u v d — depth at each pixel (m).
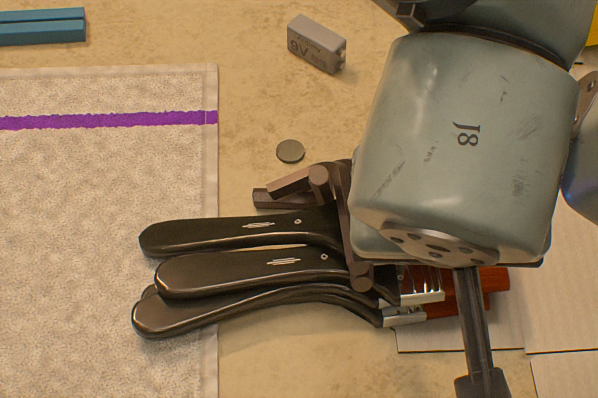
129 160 0.953
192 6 1.053
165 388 0.841
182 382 0.844
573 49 0.563
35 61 1.017
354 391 0.845
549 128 0.541
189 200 0.931
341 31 1.037
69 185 0.939
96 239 0.911
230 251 0.870
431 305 0.869
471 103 0.534
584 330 0.869
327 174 0.804
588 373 0.849
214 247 0.881
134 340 0.863
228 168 0.954
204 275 0.857
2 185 0.939
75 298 0.882
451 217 0.528
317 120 0.982
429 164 0.532
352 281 0.804
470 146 0.531
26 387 0.842
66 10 1.030
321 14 1.048
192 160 0.953
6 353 0.857
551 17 0.543
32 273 0.894
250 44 1.028
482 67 0.537
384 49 1.025
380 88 0.561
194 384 0.843
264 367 0.855
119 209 0.927
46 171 0.947
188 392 0.840
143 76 1.002
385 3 0.556
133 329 0.868
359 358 0.859
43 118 0.977
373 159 0.547
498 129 0.533
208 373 0.848
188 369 0.850
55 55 1.021
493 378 0.641
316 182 0.804
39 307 0.878
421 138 0.535
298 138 0.971
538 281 0.892
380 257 0.676
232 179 0.948
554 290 0.888
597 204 0.666
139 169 0.948
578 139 0.661
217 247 0.880
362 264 0.791
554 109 0.545
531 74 0.540
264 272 0.858
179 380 0.845
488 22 0.544
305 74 1.009
